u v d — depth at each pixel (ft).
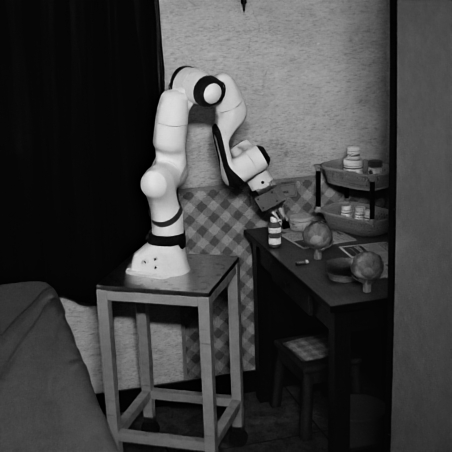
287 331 13.611
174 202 11.033
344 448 11.048
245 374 13.900
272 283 13.355
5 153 12.001
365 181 12.471
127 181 12.592
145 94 11.998
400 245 8.422
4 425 8.369
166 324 13.402
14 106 11.605
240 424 12.372
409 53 7.847
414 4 7.658
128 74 12.127
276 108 13.042
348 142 13.464
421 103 7.753
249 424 13.079
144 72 11.914
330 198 13.582
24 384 9.142
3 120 11.886
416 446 8.517
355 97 13.321
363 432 11.436
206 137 12.874
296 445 12.488
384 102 13.462
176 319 13.424
